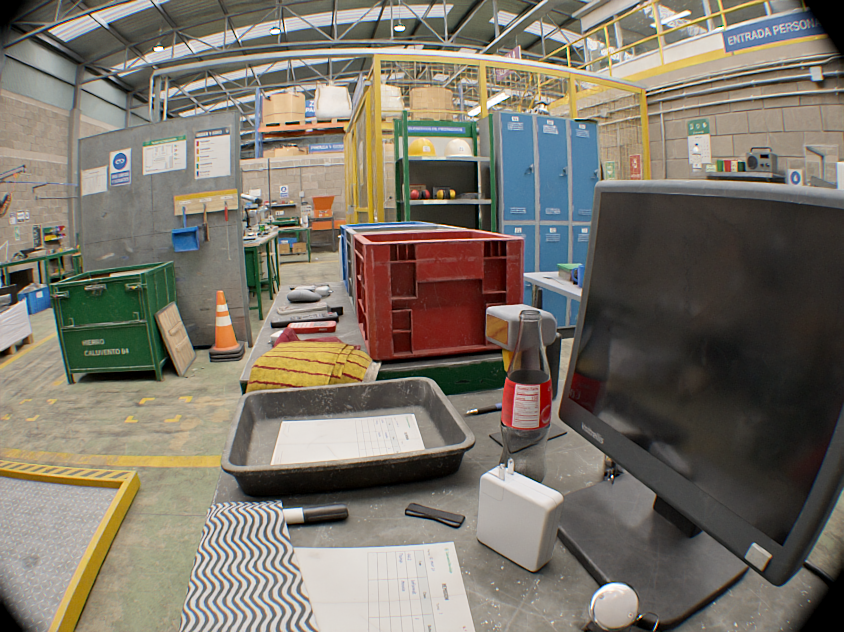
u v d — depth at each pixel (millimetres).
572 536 387
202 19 9350
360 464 488
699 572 296
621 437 393
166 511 1469
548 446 592
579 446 583
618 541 367
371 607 328
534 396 467
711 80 2877
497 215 3323
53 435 1909
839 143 1762
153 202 3159
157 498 1543
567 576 349
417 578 365
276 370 731
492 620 308
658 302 358
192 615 291
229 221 3338
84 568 962
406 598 339
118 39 8218
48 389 2535
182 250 3249
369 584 357
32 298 5246
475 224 3641
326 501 488
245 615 304
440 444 609
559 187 3276
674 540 349
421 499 492
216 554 376
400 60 3345
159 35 8943
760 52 2232
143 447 1935
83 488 1442
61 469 1476
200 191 3230
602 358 432
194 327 3462
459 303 847
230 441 523
